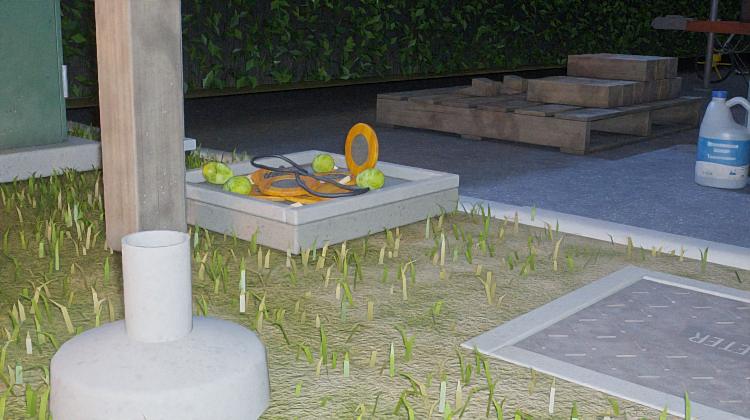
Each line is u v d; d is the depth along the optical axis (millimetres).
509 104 3504
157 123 1275
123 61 1236
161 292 793
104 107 1287
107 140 1296
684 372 945
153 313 796
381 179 1552
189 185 1482
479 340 1016
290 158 1781
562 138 3231
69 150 1897
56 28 1892
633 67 3652
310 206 1345
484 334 1035
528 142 3330
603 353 993
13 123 1852
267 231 1364
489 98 3712
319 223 1357
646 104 3615
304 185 1447
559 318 1100
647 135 3575
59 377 776
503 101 3675
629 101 3555
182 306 809
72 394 759
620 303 1162
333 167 1704
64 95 1929
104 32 1256
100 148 1953
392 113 3750
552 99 3568
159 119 1277
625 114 3389
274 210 1345
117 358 783
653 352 998
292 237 1328
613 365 955
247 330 883
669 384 914
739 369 955
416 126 3675
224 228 1434
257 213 1373
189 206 1487
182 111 1306
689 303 1167
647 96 3696
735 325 1088
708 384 915
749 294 1199
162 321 799
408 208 1520
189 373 770
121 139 1271
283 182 1494
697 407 855
